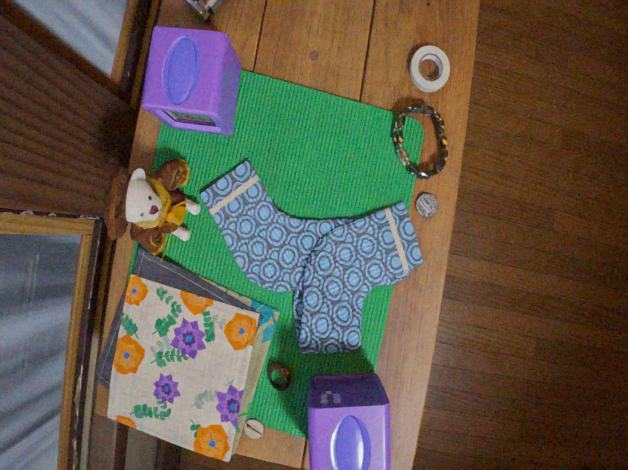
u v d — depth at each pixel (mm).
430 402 1016
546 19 1048
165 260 402
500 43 1047
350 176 412
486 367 1017
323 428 325
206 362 403
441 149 416
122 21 507
